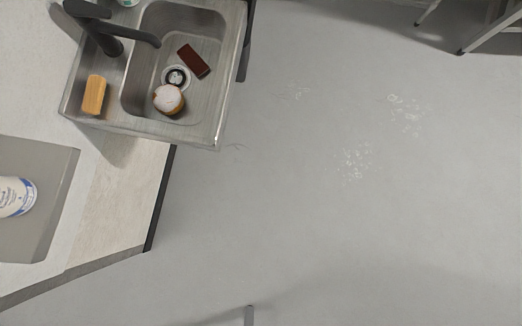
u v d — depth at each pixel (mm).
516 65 1704
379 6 1766
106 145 937
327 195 1582
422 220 1564
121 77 763
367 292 1504
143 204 1329
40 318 1484
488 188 1593
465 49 1649
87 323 1478
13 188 482
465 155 1622
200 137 738
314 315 1486
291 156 1617
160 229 1550
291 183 1592
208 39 915
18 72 592
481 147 1629
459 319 1490
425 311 1493
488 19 1551
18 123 610
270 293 1501
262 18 1751
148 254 1530
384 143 1631
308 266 1523
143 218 1362
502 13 1753
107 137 934
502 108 1665
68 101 707
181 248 1535
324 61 1709
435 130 1644
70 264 879
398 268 1524
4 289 683
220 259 1527
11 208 485
